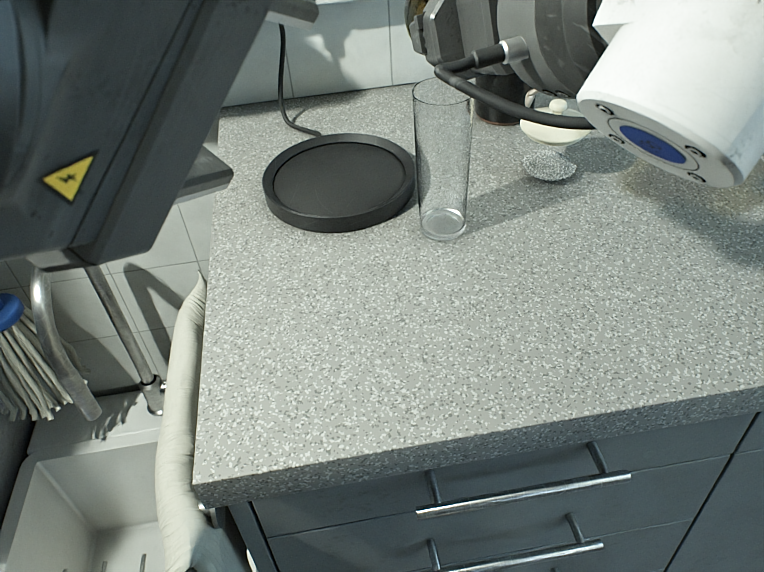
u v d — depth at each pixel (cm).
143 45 14.2
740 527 80.3
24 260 104.3
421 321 58.0
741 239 63.8
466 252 64.9
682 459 65.5
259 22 16.8
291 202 70.6
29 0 11.6
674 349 53.8
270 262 65.5
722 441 64.3
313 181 73.5
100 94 14.1
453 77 29.1
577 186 72.3
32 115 12.0
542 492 56.5
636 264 62.0
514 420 49.5
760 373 51.5
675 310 57.2
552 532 72.5
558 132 67.6
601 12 23.4
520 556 66.4
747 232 64.6
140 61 14.4
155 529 137.1
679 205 68.6
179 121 16.7
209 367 55.4
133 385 129.8
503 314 58.0
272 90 91.5
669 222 66.5
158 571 130.3
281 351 56.2
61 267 18.3
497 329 56.7
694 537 80.2
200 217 104.2
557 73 28.8
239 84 90.1
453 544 70.4
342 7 85.3
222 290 62.7
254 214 72.0
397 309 59.3
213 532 56.5
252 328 58.6
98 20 12.7
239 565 65.8
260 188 75.9
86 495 127.5
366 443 48.7
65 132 13.9
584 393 51.0
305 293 61.7
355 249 66.3
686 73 19.4
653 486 68.7
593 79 21.8
